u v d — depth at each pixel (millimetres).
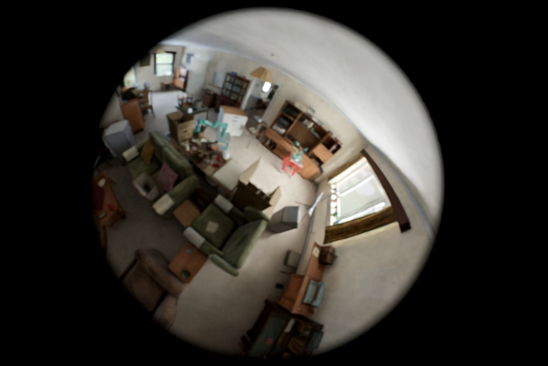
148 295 452
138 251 615
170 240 1257
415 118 171
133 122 1338
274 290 1535
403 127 313
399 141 479
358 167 2528
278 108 3026
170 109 2633
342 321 526
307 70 924
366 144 2372
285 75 2221
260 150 3556
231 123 2889
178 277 849
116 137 763
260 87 4423
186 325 586
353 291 765
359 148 2567
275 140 3371
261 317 1042
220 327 785
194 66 2293
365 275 801
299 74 1448
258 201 1210
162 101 2633
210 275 1282
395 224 842
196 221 1308
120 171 1113
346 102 1061
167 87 3022
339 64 361
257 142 3738
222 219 1502
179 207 1348
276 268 1819
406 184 872
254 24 277
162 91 2950
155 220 1259
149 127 1911
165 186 1196
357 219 1458
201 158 1501
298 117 2722
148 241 1033
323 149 2908
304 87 2268
